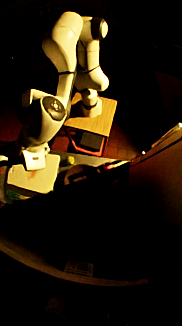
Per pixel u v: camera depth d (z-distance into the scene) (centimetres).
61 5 65.6
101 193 72.9
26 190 78.7
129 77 199.6
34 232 70.8
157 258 26.0
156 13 178.4
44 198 76.0
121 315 7.9
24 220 69.3
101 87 54.2
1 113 216.3
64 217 71.7
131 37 259.7
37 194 77.2
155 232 34.9
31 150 29.0
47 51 22.9
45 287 15.5
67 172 71.3
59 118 23.8
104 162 77.2
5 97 229.3
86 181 74.6
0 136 200.2
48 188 75.9
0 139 198.4
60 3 58.3
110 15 79.8
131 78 198.5
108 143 171.1
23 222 73.0
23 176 79.8
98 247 63.7
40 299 14.1
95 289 14.7
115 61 217.6
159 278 18.7
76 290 14.9
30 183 78.0
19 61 133.5
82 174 75.3
